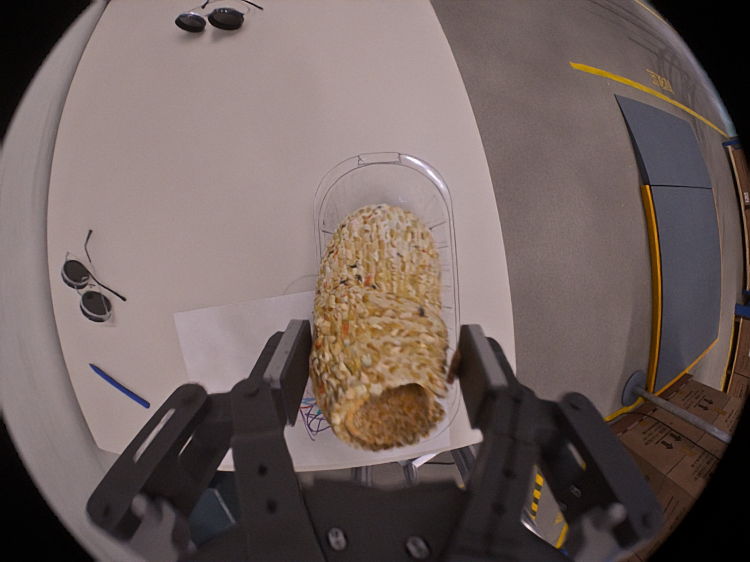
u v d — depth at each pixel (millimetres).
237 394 76
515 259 1121
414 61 298
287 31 291
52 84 216
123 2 260
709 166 1107
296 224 308
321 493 52
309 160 304
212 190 304
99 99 285
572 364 1157
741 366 992
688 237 1075
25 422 164
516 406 72
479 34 1049
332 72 297
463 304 317
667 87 1061
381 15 291
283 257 310
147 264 307
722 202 1129
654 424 975
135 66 284
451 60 298
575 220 1115
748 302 1059
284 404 89
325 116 301
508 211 1108
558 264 1126
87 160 293
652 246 1109
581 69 1062
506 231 1113
